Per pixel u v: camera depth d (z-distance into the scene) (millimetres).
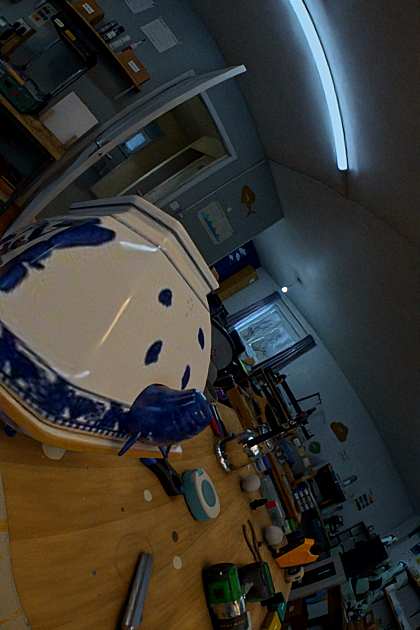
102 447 101
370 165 978
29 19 836
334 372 3715
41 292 102
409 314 1253
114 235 135
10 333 92
